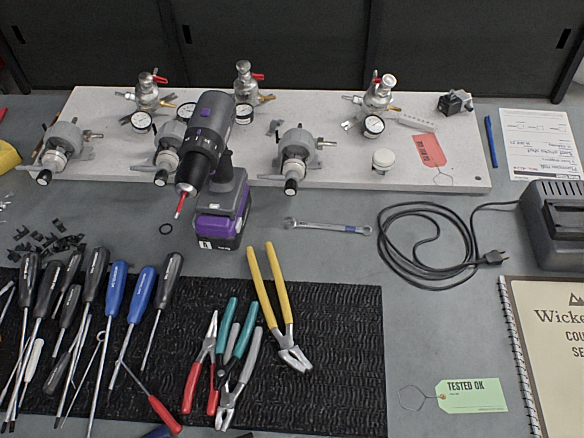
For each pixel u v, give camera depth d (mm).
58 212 962
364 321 788
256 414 707
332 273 851
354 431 688
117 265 838
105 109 1118
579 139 1024
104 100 1138
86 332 789
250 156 1007
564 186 872
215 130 726
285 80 2560
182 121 1026
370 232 893
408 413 704
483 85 2470
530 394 705
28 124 1127
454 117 1053
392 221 909
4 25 2421
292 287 833
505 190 948
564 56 2309
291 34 2349
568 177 961
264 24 2320
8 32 2451
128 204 967
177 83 2614
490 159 1000
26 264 841
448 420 696
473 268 846
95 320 811
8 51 2510
